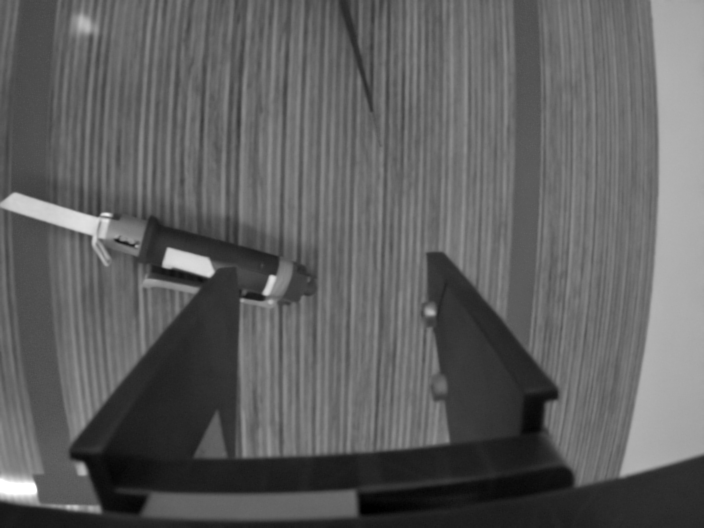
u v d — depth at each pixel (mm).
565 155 442
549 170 438
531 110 426
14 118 309
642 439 496
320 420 403
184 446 76
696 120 424
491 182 422
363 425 415
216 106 352
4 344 325
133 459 57
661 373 478
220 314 108
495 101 415
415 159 400
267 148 366
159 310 357
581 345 474
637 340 500
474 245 424
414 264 410
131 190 342
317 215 383
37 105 313
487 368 73
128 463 56
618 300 483
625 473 515
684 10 417
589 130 448
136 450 58
